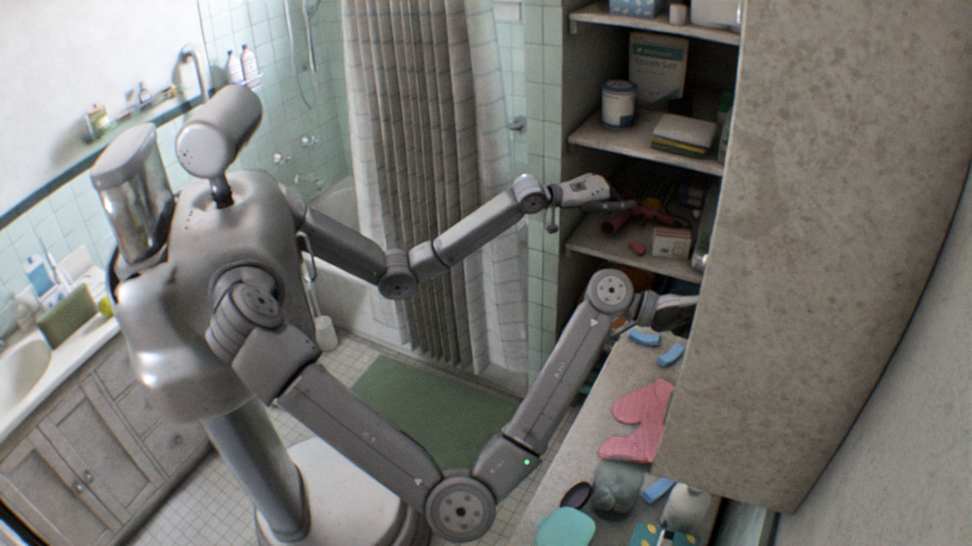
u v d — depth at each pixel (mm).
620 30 1759
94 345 1393
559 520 879
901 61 233
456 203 1801
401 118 1725
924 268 289
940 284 270
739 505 829
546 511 968
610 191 1454
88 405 1418
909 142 256
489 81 1502
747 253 360
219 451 1180
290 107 2560
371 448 824
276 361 810
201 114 807
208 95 2084
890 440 290
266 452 1297
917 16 212
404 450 829
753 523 648
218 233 887
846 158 286
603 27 1591
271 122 2478
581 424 1130
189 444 1874
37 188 1455
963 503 163
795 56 269
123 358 1531
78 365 1342
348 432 825
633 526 927
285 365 811
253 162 2451
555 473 1036
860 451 347
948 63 214
